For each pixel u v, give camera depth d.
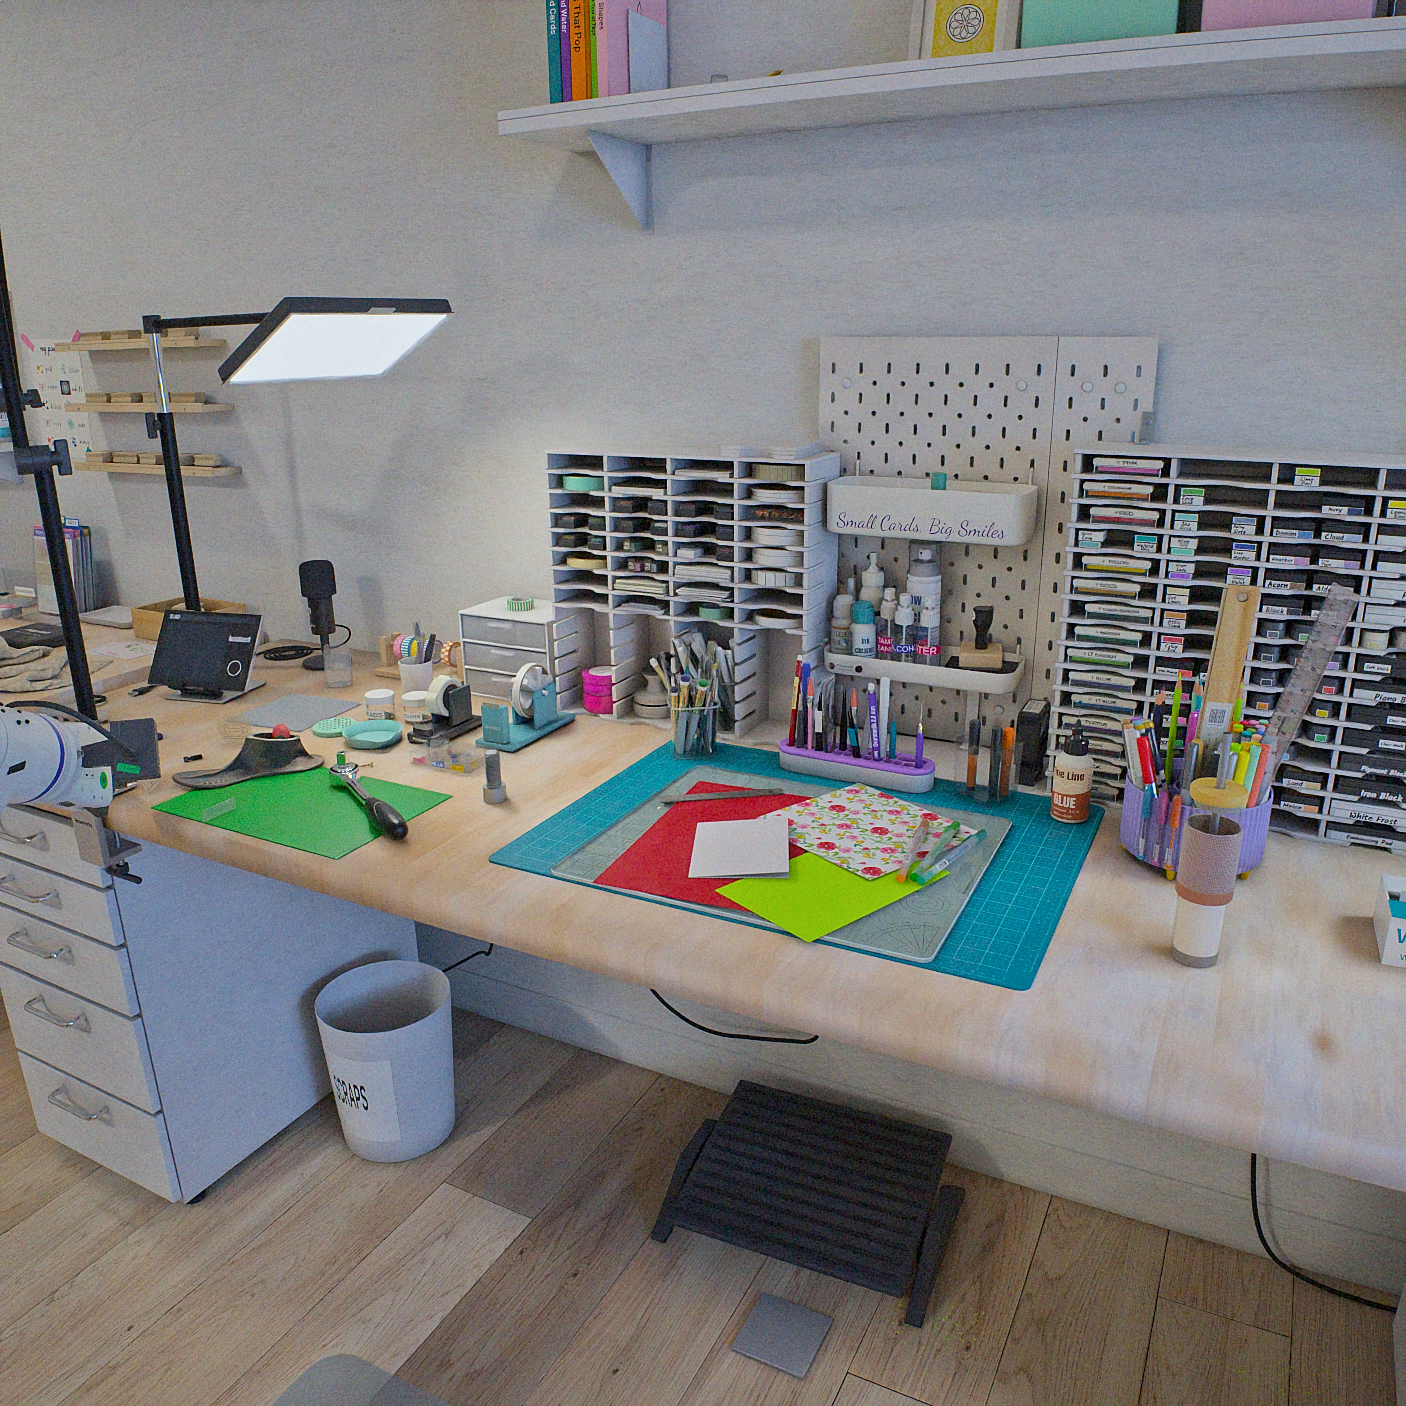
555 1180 1.811
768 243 1.541
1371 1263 1.547
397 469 1.964
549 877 1.219
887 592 1.512
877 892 1.160
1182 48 1.091
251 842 1.309
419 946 2.304
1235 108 1.240
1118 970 1.024
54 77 2.086
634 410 1.713
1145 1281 1.589
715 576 1.549
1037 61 1.155
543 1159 1.859
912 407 1.491
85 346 2.149
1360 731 1.225
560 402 1.770
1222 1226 1.640
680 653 1.604
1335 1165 0.813
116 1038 1.626
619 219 1.633
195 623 1.863
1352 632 1.217
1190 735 1.207
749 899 1.148
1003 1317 1.536
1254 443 1.334
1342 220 1.224
